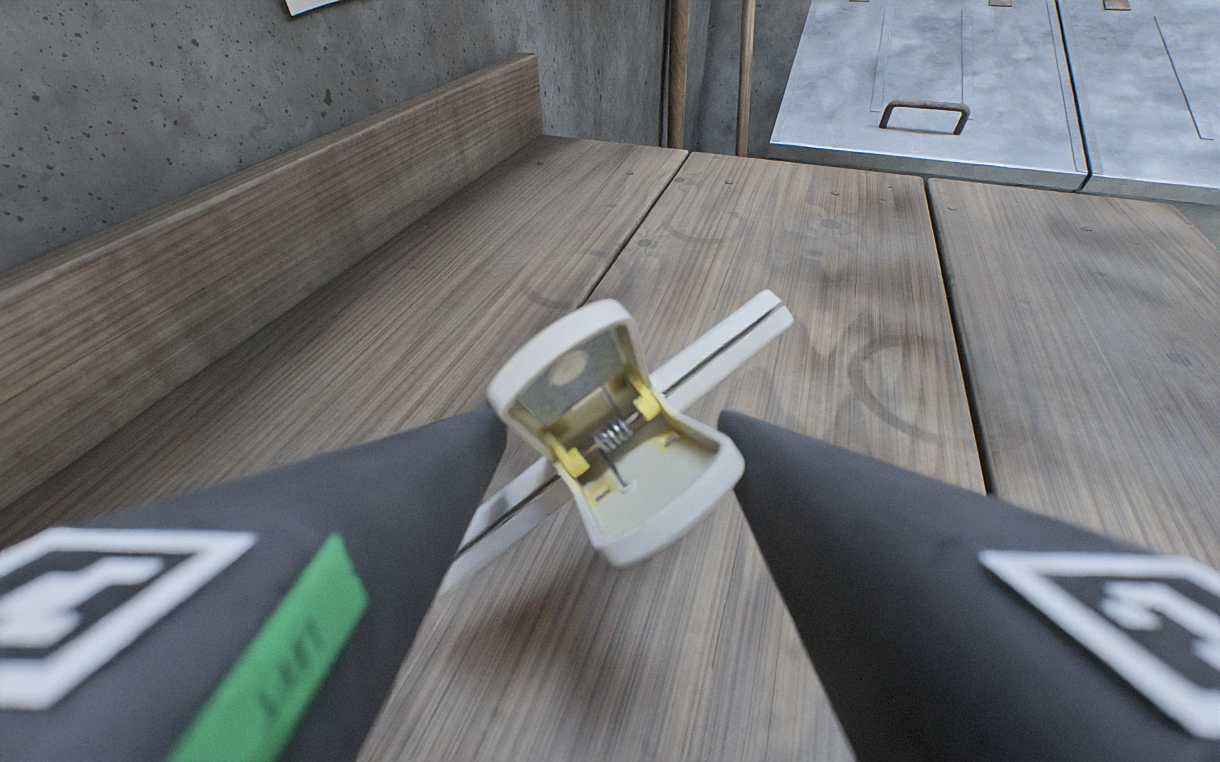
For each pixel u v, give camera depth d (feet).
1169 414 0.882
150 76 0.870
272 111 1.077
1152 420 0.872
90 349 0.809
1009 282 1.194
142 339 0.873
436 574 0.213
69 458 0.814
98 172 0.834
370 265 1.276
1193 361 0.983
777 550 0.224
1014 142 2.689
